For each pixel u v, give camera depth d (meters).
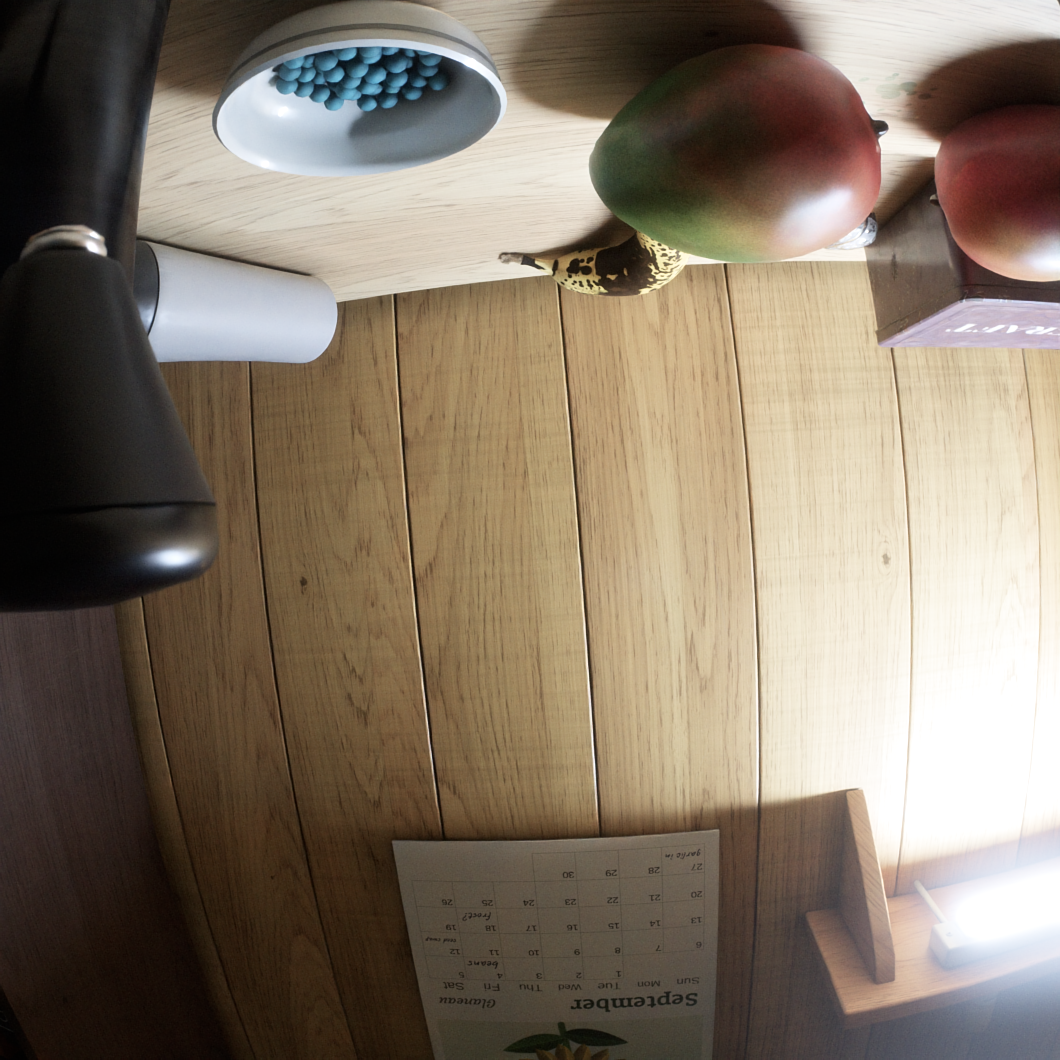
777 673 0.608
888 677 0.598
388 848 0.648
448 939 0.640
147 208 0.346
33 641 0.527
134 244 0.126
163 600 0.661
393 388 0.630
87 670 0.597
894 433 0.590
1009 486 0.580
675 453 0.609
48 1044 0.405
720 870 0.619
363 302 0.629
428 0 0.213
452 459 0.627
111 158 0.111
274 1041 0.677
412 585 0.635
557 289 0.613
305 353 0.507
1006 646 0.586
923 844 0.600
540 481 0.621
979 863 0.594
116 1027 0.501
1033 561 0.580
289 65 0.218
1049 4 0.177
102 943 0.527
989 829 0.592
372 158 0.274
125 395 0.054
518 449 0.621
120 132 0.113
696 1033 0.621
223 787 0.663
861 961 0.509
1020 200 0.253
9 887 0.432
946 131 0.309
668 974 0.621
